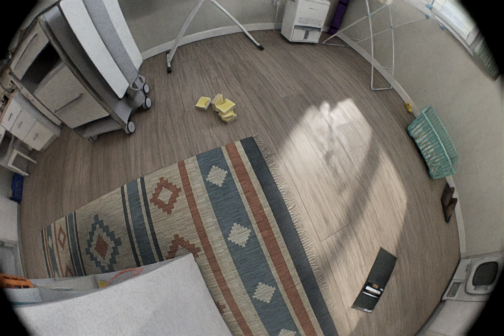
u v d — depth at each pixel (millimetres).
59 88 296
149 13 706
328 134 814
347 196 698
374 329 423
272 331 477
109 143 770
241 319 500
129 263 553
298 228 647
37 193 600
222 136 788
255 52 1075
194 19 953
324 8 785
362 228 643
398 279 527
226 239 623
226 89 905
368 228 642
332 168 746
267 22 1204
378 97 985
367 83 1039
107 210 631
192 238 618
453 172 497
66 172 691
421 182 736
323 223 655
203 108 835
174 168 720
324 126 832
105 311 96
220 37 1183
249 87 915
